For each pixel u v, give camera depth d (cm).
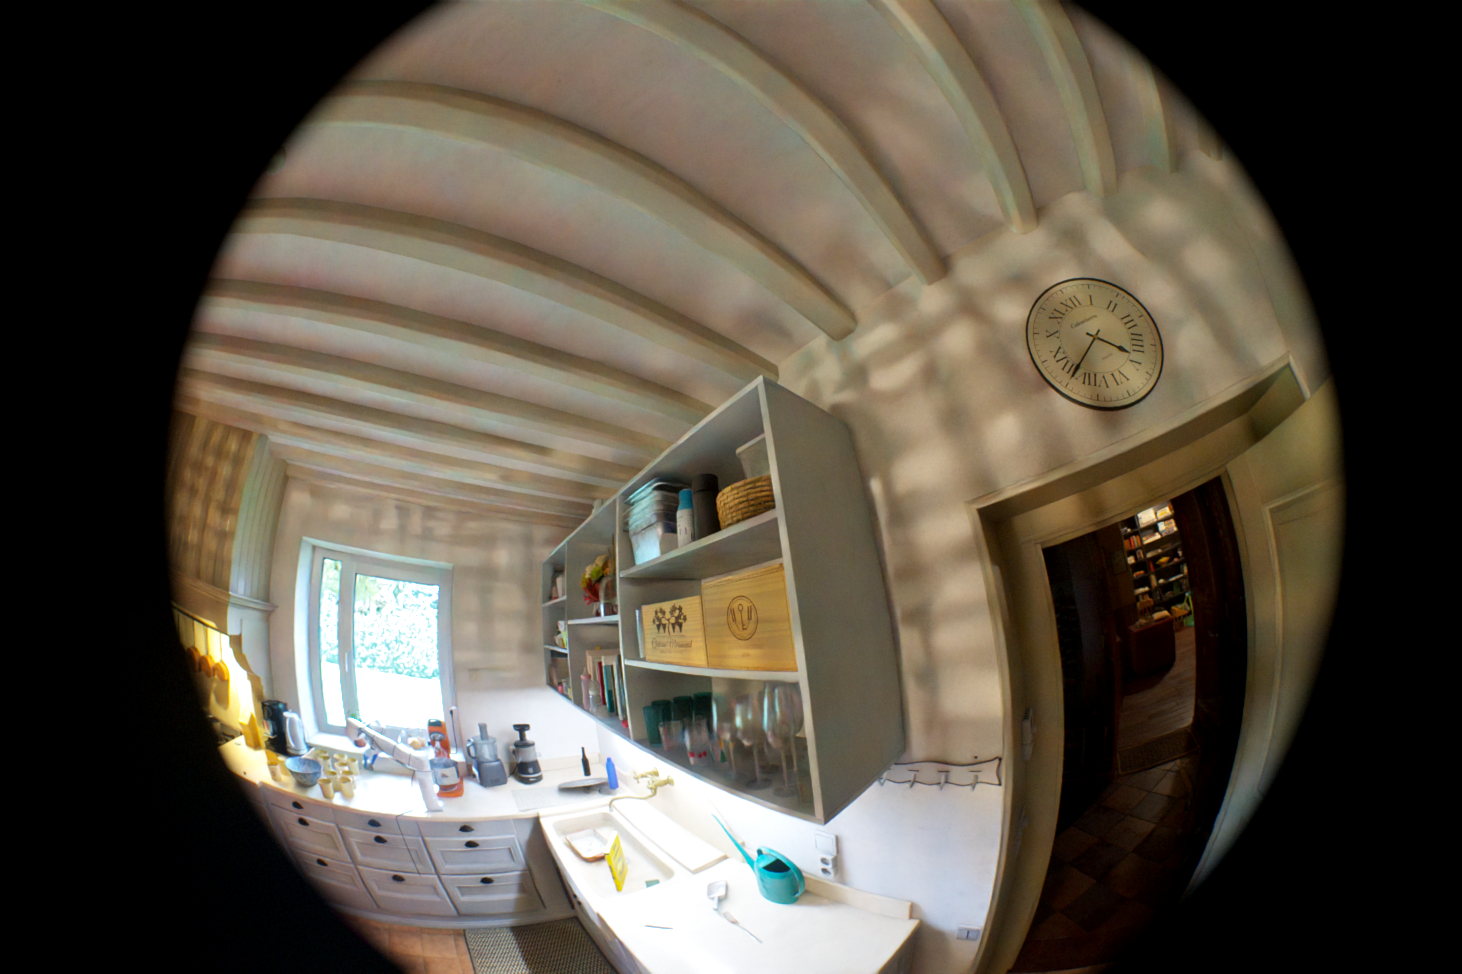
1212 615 87.5
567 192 51.3
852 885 59.9
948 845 48.6
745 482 73.7
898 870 53.7
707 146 48.4
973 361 71.7
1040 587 75.8
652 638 91.9
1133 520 384.0
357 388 75.3
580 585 168.8
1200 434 37.8
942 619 69.3
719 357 106.1
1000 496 63.3
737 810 99.7
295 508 89.6
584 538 170.8
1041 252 56.1
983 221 63.9
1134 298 37.3
